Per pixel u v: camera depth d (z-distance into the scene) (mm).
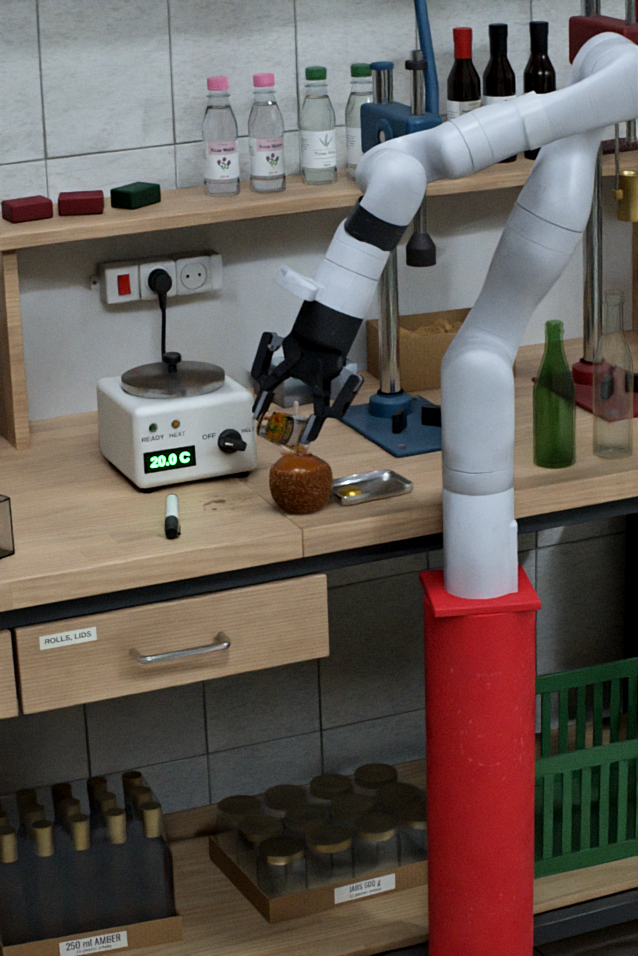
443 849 3078
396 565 3808
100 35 3350
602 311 3774
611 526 3953
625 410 3360
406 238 3597
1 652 2867
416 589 3837
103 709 3674
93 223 3235
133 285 3401
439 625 2973
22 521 3020
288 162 3526
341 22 3492
